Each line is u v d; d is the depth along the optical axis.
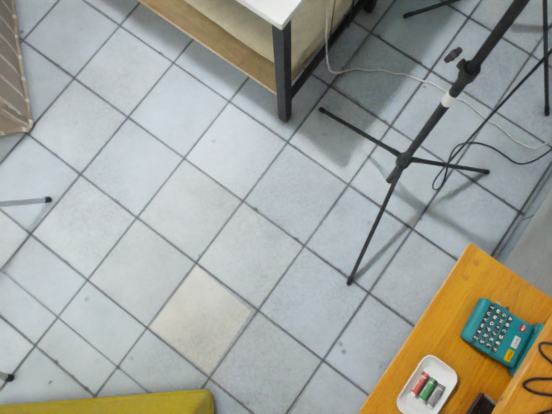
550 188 1.755
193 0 1.787
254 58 1.799
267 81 1.779
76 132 1.948
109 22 2.049
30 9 2.072
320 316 1.773
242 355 1.751
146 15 2.052
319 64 1.984
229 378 1.735
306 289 1.794
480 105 1.928
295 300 1.787
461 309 0.931
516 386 0.580
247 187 1.882
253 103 1.955
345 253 1.819
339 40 2.004
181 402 1.497
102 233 1.859
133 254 1.838
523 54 1.970
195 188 1.887
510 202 1.843
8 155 1.935
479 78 1.953
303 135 1.921
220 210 1.866
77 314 1.797
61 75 2.003
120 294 1.808
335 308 1.777
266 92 1.964
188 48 2.014
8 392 1.745
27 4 2.077
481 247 1.810
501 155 1.883
